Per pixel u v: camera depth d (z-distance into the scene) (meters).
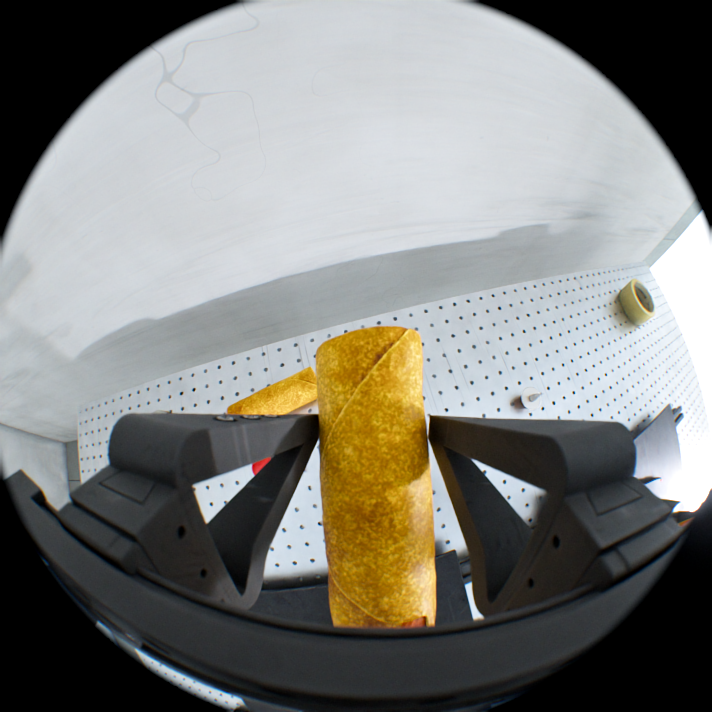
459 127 0.281
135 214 0.271
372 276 0.578
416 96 0.234
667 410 0.306
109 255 0.304
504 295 0.438
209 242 0.375
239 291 0.506
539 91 0.207
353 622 0.069
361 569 0.074
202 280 0.444
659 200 0.396
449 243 0.527
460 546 0.306
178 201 0.287
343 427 0.092
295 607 0.252
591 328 0.412
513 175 0.370
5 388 0.397
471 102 0.241
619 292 0.442
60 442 1.018
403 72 0.200
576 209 0.459
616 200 0.422
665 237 0.592
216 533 0.058
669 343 0.393
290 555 0.309
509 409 0.370
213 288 0.473
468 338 0.411
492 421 0.069
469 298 0.436
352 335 0.101
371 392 0.093
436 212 0.440
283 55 0.158
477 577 0.053
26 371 0.406
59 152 0.122
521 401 0.367
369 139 0.289
